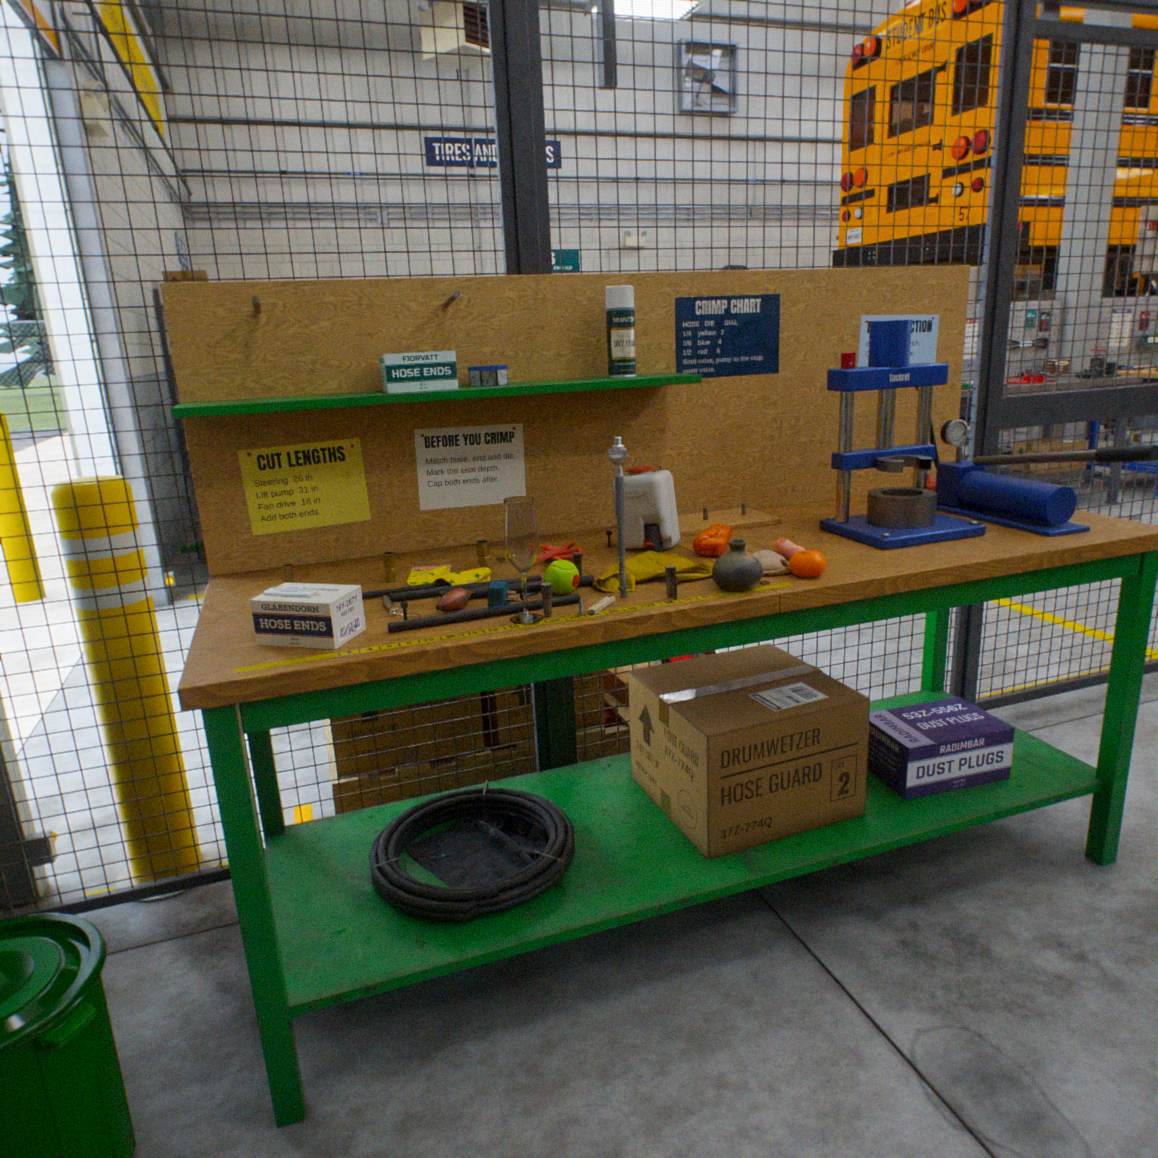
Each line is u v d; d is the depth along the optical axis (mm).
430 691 1399
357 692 1357
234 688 1271
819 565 1623
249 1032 1711
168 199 8743
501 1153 1431
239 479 1839
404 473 1955
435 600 1614
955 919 1939
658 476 1842
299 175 10672
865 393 2321
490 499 2038
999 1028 1636
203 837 2412
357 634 1441
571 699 2275
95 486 1921
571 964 1856
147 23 9086
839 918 1960
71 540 1931
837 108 12863
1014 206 2352
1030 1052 1579
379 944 1618
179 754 2177
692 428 2172
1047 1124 1437
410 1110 1520
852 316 2250
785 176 12847
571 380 1942
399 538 1988
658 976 1809
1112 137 6047
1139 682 1980
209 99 10160
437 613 1536
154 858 2157
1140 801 2372
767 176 12751
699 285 2085
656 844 1894
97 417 4302
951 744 2015
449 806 2005
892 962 1818
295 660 1334
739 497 2268
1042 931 1889
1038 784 2064
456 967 1569
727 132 12404
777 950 1869
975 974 1774
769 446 2261
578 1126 1474
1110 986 1725
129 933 2023
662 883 1758
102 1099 1339
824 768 1888
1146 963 1782
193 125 10170
